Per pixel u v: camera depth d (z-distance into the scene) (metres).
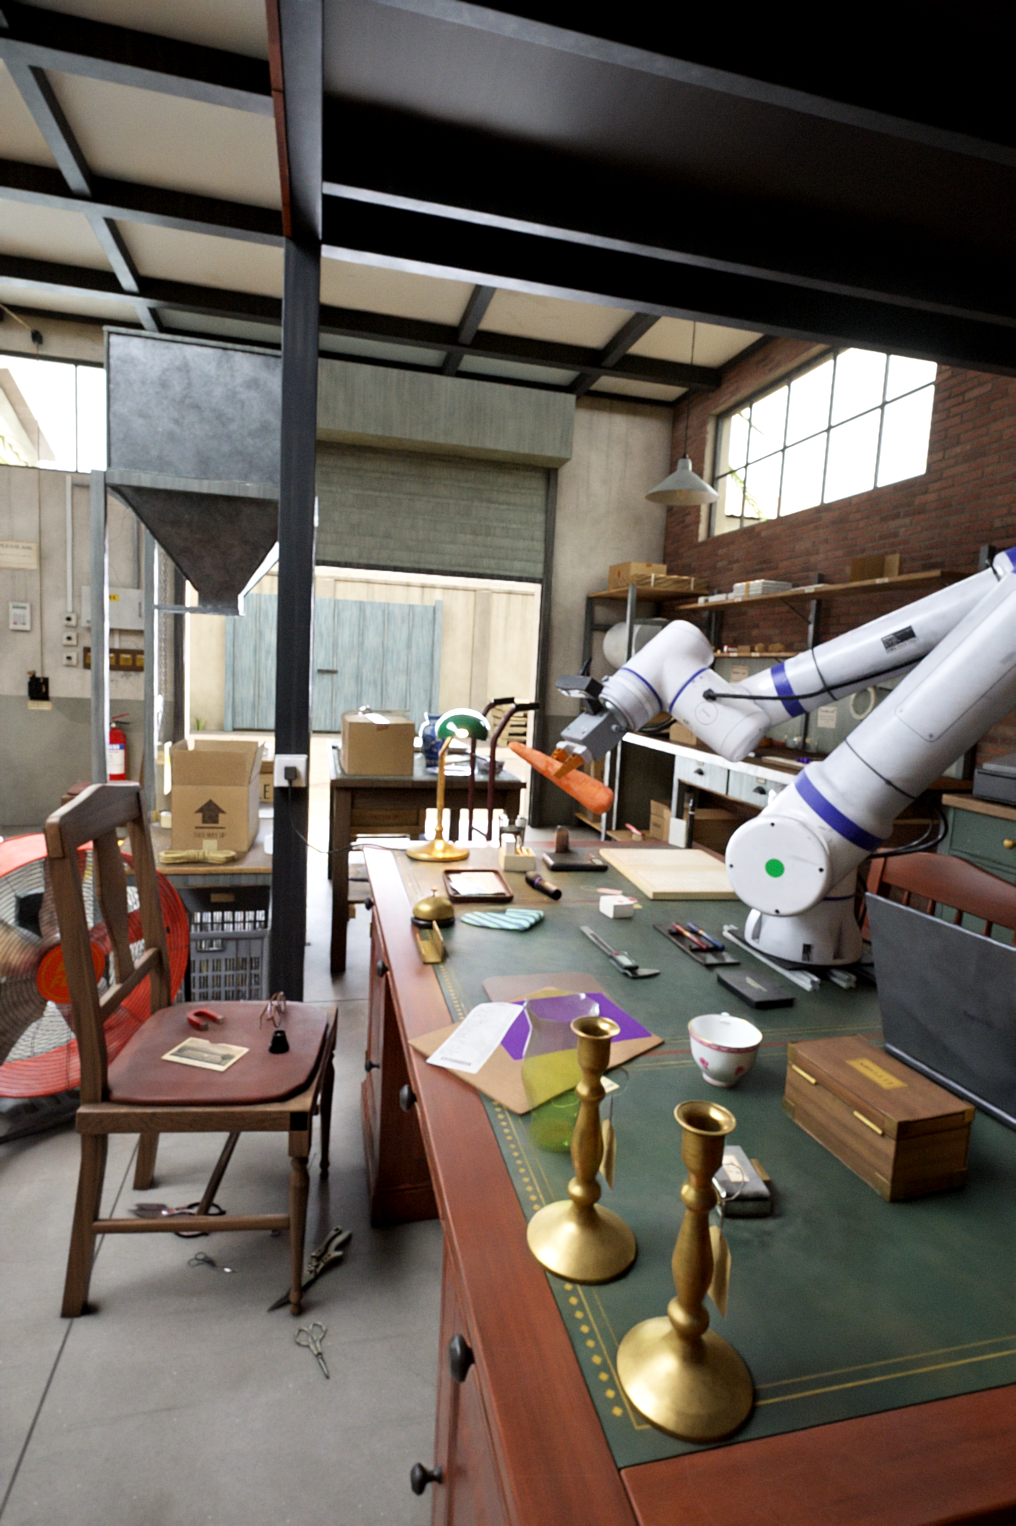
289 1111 1.448
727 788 3.687
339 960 3.157
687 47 1.468
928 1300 0.645
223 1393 1.342
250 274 4.409
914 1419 0.539
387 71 1.672
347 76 1.693
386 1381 1.380
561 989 1.219
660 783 5.507
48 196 3.527
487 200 2.002
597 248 2.330
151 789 3.195
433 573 5.770
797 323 2.571
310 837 5.458
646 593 5.573
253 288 4.577
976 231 2.142
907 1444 0.521
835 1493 0.487
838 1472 0.500
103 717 2.426
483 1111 0.883
